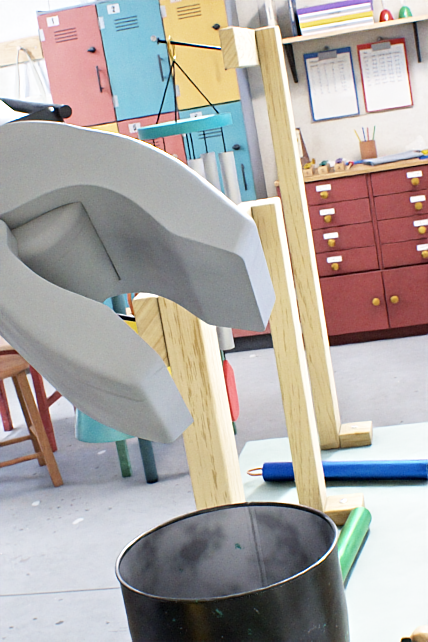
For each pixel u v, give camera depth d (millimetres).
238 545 544
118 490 3735
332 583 471
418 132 5287
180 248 397
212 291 420
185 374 664
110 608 2859
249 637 448
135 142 405
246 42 1157
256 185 5181
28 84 5585
